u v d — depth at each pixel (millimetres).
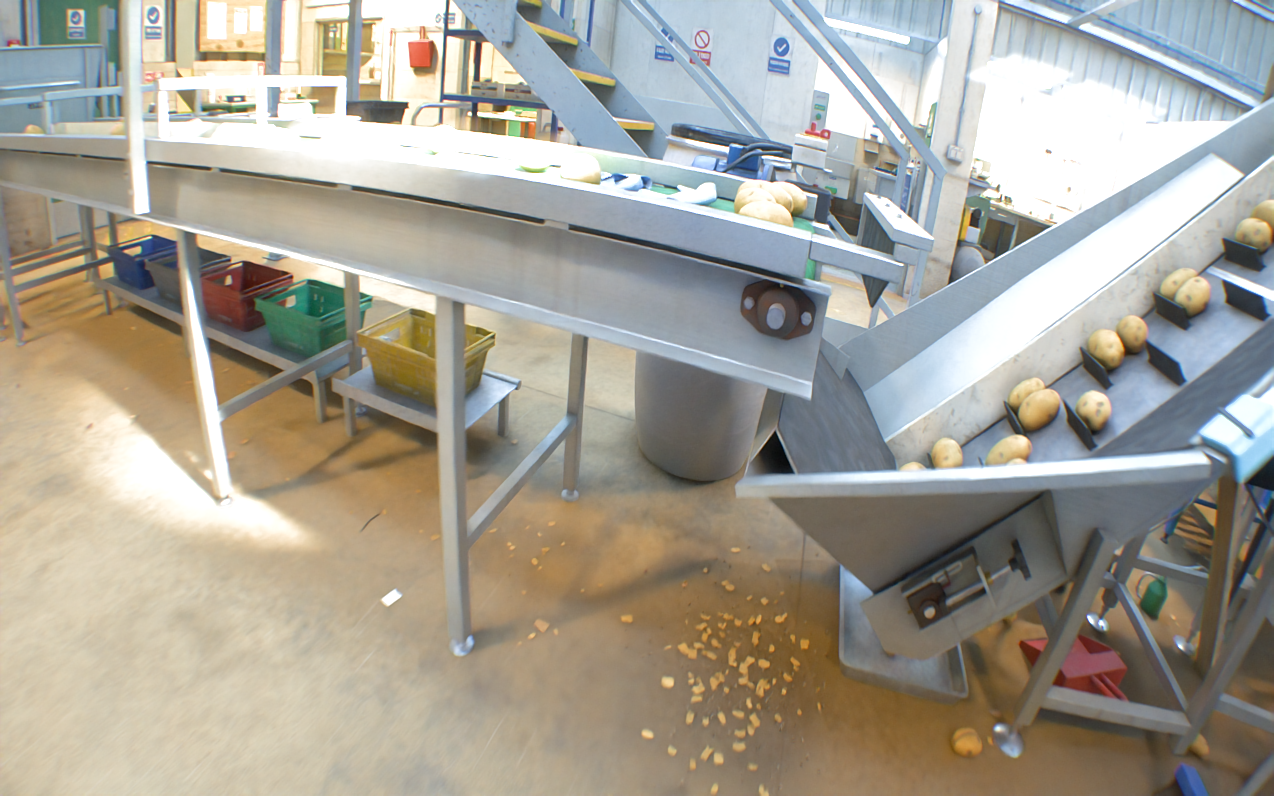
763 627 1419
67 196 1363
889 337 1464
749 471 866
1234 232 974
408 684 1103
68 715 764
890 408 1451
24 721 709
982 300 1358
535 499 1741
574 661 1246
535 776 991
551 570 1487
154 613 1043
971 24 4157
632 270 862
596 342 2916
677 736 1116
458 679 1144
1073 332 1186
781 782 1045
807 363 822
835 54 7481
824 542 996
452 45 4790
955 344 1383
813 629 1430
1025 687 1106
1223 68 5611
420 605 1296
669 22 4943
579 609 1386
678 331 868
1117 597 1423
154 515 1297
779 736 1141
